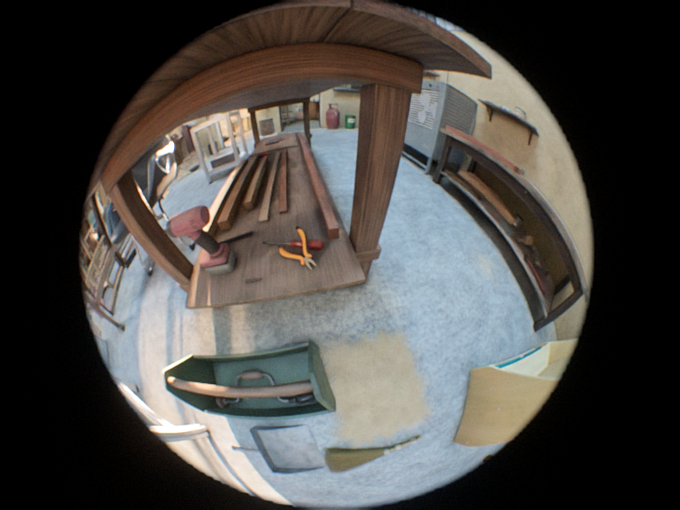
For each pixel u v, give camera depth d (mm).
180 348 402
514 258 739
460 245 801
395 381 409
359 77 131
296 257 425
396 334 521
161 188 439
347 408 354
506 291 584
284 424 303
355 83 164
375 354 477
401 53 81
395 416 320
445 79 787
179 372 212
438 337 500
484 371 299
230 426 242
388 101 167
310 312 581
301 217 547
